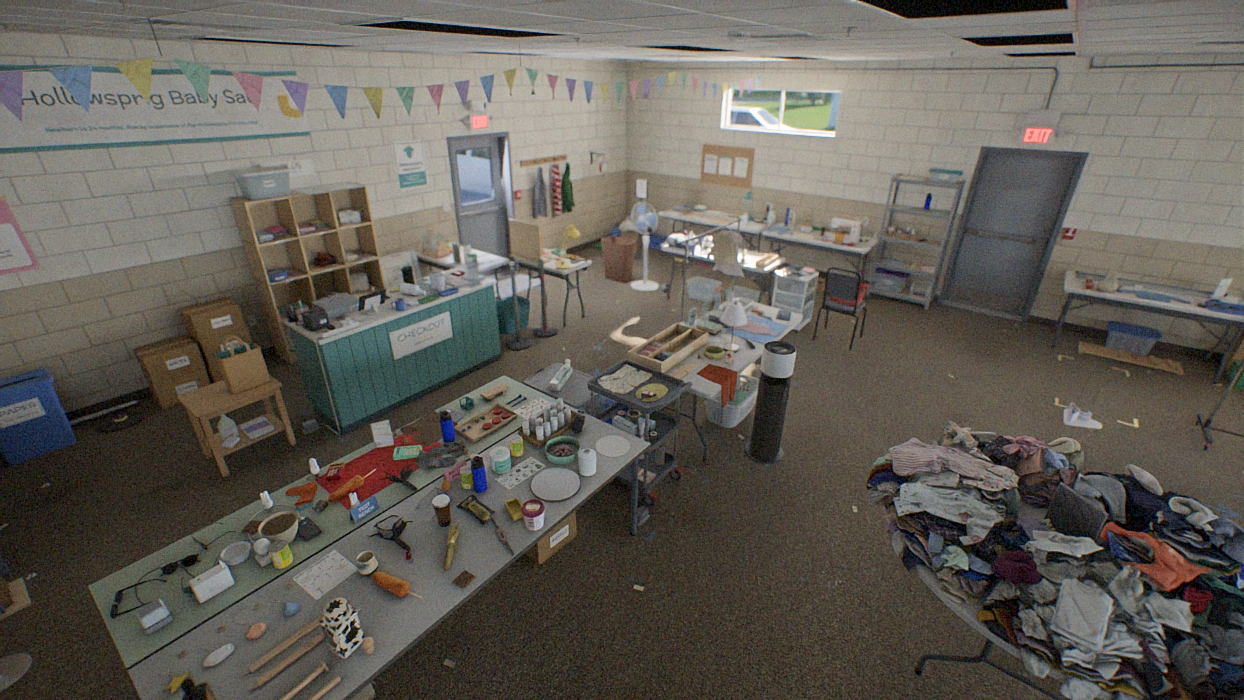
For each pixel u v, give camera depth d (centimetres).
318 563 248.9
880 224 759.9
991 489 266.9
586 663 283.3
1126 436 468.2
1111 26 263.5
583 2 190.7
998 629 216.3
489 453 323.8
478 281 542.9
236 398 405.2
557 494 291.1
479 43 432.6
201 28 315.6
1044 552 231.5
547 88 798.0
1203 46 414.1
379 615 225.2
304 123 554.0
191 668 204.9
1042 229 660.9
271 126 531.8
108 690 270.5
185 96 475.0
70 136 428.4
